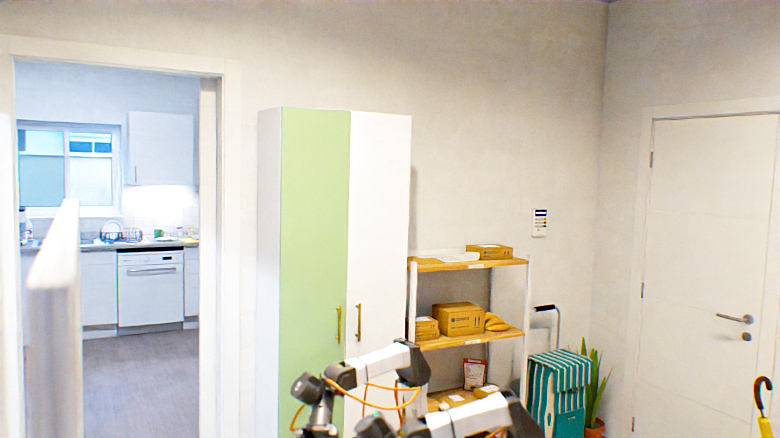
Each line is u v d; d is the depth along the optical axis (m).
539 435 1.311
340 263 2.562
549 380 3.239
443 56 3.123
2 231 2.266
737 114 2.954
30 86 5.658
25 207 5.542
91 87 5.900
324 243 2.518
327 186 2.499
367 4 2.893
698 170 3.145
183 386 4.544
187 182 6.097
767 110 2.816
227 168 2.641
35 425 0.564
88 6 2.339
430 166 3.150
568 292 3.713
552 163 3.549
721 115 3.027
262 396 2.700
